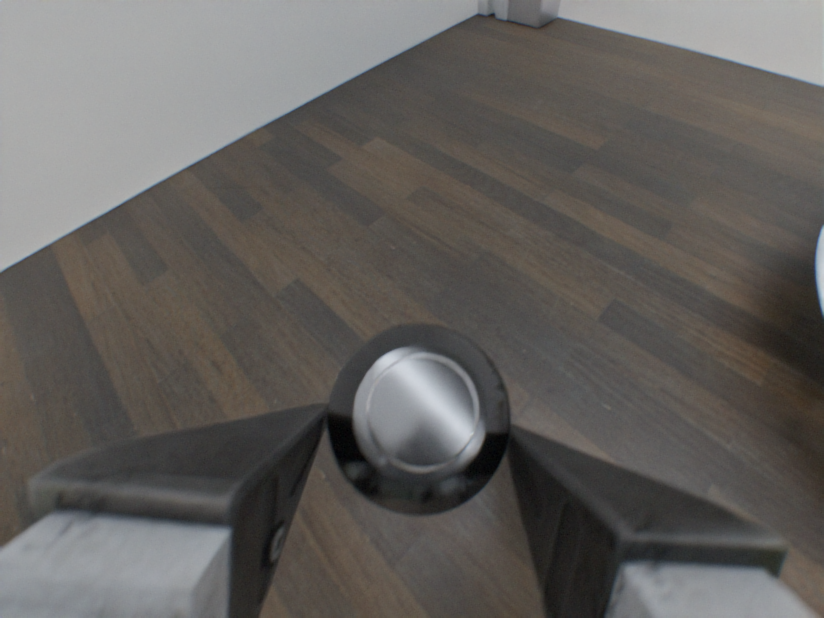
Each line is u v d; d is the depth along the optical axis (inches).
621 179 8.44
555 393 5.77
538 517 2.93
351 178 9.25
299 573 4.71
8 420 6.24
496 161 9.17
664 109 9.90
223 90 9.70
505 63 12.07
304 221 8.49
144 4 7.61
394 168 9.33
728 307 6.37
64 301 7.71
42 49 6.90
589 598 2.04
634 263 7.06
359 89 11.85
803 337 5.94
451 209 8.31
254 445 2.40
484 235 7.79
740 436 5.19
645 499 2.27
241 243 8.25
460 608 4.38
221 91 9.68
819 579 4.22
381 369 3.50
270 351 6.61
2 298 7.92
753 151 8.65
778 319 6.16
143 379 6.50
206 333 6.95
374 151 9.83
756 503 4.72
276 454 2.33
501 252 7.48
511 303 6.78
